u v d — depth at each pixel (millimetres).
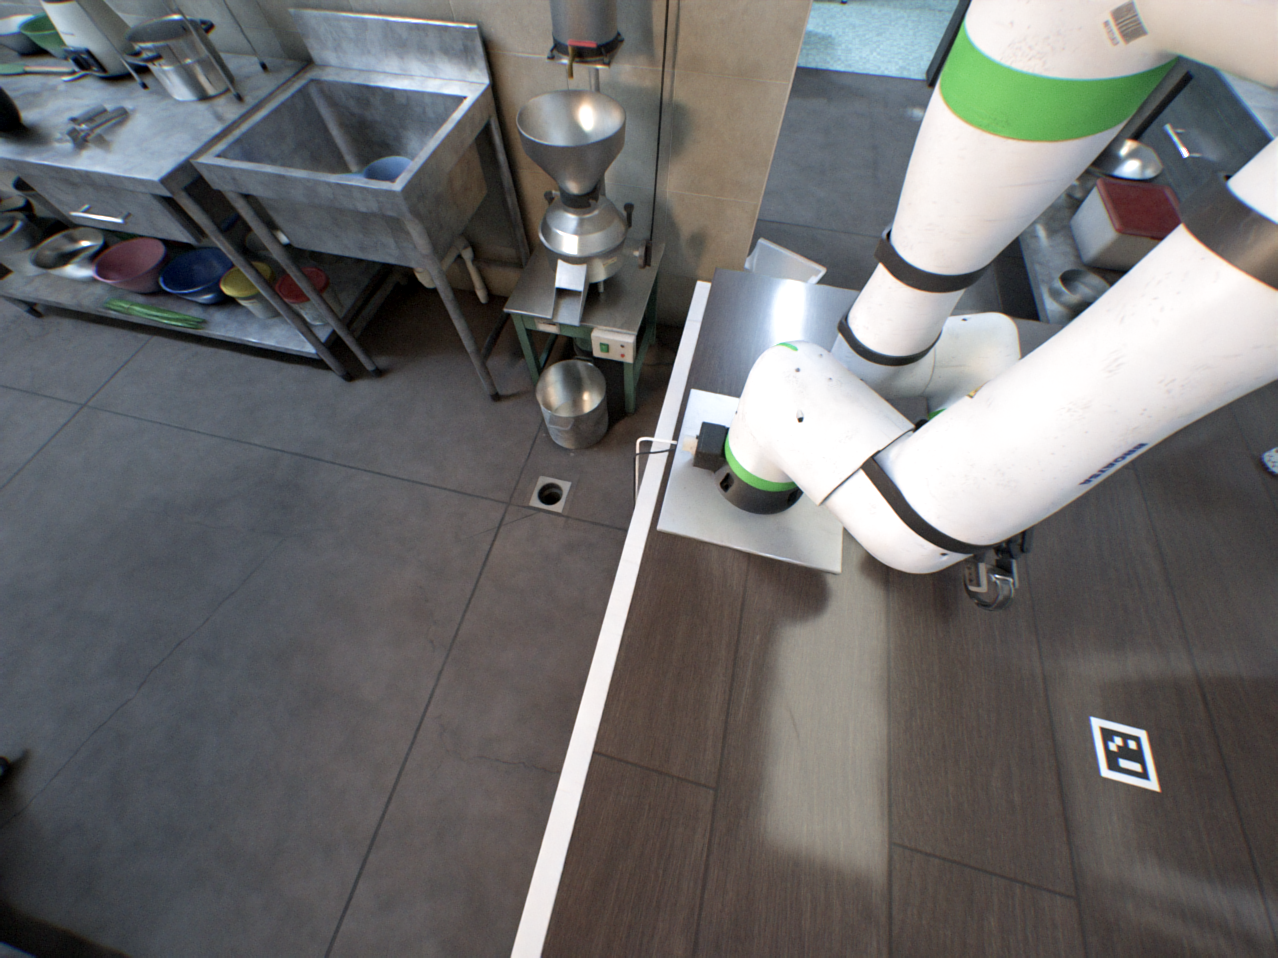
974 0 270
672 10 1015
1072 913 470
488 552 1416
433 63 1193
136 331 1868
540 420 1650
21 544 1430
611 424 1641
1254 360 228
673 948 459
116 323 1890
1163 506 689
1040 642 597
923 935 463
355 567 1393
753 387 514
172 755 1159
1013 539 555
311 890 1033
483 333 1856
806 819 509
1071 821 507
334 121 1311
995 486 343
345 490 1518
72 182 1080
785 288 920
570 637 1295
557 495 1594
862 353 520
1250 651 591
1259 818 507
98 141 1066
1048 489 326
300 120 1225
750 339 854
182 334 1859
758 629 606
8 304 1948
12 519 1470
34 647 1283
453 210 1221
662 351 1807
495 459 1573
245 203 1130
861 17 3379
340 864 1056
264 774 1139
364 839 1078
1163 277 243
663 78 1090
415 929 1002
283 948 987
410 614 1326
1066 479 316
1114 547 659
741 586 634
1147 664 584
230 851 1067
